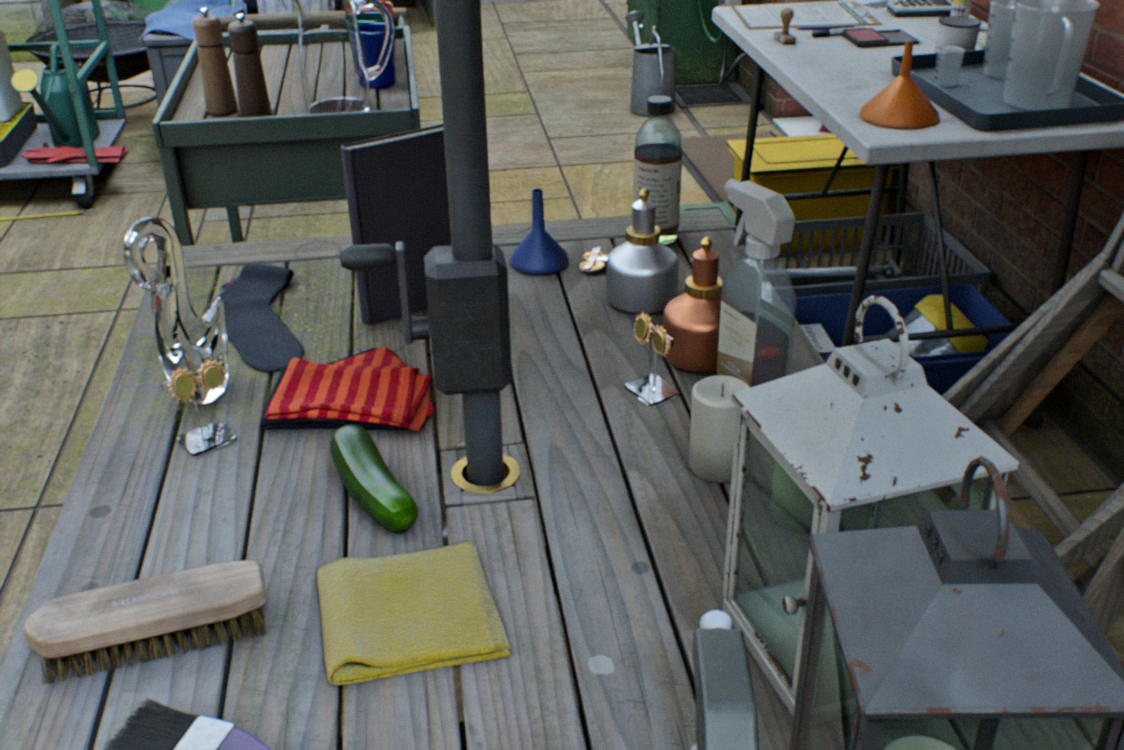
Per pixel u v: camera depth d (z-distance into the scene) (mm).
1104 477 2411
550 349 1408
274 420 1253
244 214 3712
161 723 878
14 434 2611
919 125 2091
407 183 1406
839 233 3385
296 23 2499
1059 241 2352
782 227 1155
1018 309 2760
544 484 1166
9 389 2783
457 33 936
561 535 1095
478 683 932
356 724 897
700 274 1317
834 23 2752
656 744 876
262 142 1990
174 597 956
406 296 1060
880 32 2673
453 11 927
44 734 894
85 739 889
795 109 4464
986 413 2137
